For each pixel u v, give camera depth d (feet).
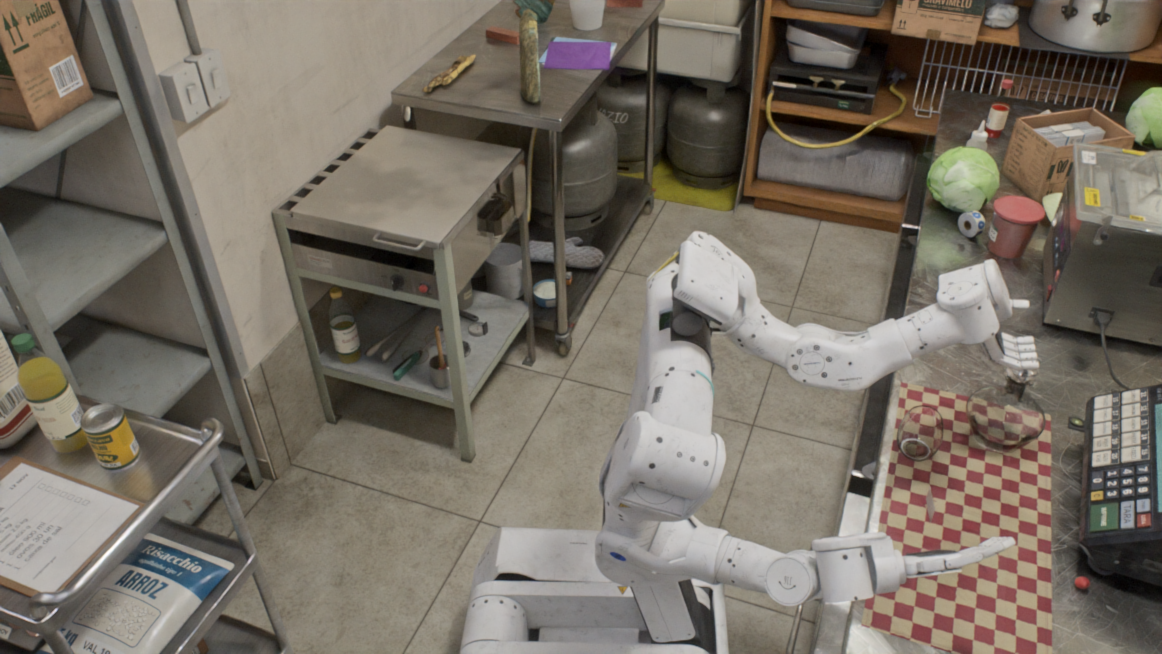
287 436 9.463
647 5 11.031
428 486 9.377
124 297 8.502
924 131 11.658
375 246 8.214
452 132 11.480
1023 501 6.172
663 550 5.145
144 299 8.408
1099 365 7.197
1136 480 5.693
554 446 9.771
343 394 10.326
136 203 7.641
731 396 10.310
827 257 12.324
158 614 6.134
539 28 10.536
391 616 8.226
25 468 5.866
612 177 11.689
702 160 13.286
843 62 11.797
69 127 6.413
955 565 4.534
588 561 7.141
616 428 9.959
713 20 12.201
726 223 12.993
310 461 9.665
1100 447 6.055
